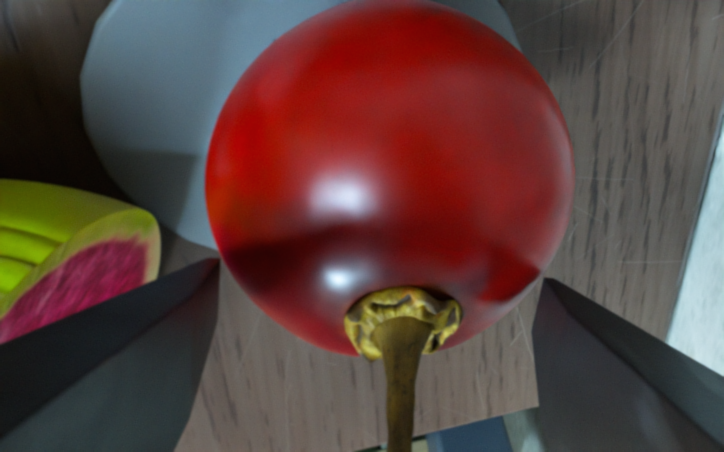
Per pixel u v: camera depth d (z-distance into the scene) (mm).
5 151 131
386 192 95
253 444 192
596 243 200
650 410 81
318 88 97
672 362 89
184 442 183
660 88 179
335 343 105
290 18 134
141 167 139
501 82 107
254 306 169
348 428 203
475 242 101
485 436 333
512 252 106
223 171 100
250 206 97
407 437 91
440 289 101
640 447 83
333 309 99
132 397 76
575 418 99
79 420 66
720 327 213
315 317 101
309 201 94
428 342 104
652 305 224
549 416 107
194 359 94
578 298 109
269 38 135
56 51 125
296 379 186
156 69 131
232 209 99
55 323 75
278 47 105
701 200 216
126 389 74
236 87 105
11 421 56
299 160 95
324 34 103
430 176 97
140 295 85
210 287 98
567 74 167
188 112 137
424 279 99
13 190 111
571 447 99
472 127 101
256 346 175
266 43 135
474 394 215
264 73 102
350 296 98
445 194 98
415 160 96
